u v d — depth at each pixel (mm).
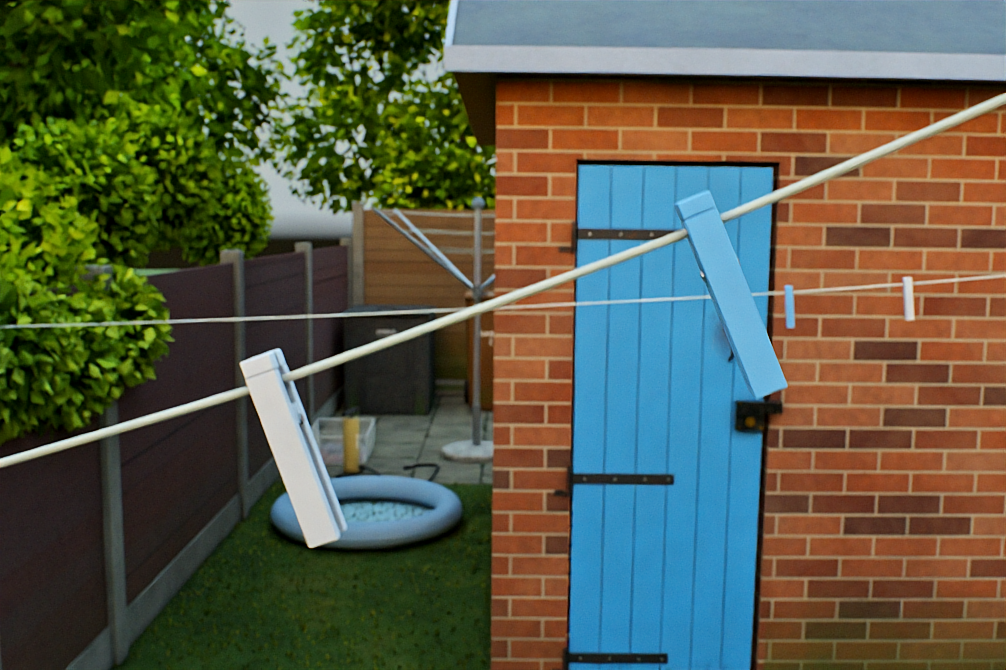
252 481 5635
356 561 4769
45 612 3064
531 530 3311
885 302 3213
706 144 3156
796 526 3305
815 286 3208
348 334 8282
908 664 3362
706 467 3279
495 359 3242
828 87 3132
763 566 3322
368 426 7211
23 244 3261
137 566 3860
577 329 3226
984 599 3333
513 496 3297
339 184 11507
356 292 9112
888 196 3172
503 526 3310
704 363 3237
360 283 9101
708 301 3213
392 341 446
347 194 11354
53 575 3121
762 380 425
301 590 4383
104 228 4954
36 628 3002
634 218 3182
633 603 3337
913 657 3359
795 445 3271
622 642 3353
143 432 3920
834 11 3319
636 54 2968
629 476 3280
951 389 3246
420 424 7991
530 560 3323
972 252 3192
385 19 11426
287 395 451
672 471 3281
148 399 3973
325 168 11417
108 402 3234
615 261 433
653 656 3355
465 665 3658
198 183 5956
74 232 3371
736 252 3193
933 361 3235
